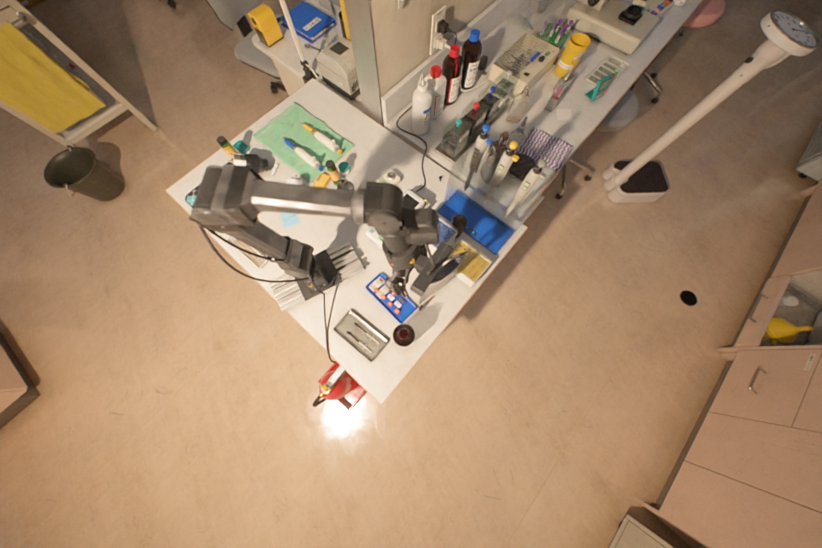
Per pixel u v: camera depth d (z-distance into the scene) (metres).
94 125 1.766
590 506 1.293
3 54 1.307
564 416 1.411
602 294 1.606
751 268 1.642
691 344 1.512
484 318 1.572
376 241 0.810
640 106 2.041
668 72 2.143
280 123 1.028
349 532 1.275
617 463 1.345
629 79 1.078
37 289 1.665
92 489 1.342
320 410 1.436
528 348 1.518
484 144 0.616
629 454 1.356
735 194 1.799
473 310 1.587
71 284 1.672
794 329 1.354
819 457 0.921
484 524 1.277
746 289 1.603
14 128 2.061
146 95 2.146
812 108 2.012
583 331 1.542
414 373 1.486
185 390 1.476
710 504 1.071
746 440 1.117
